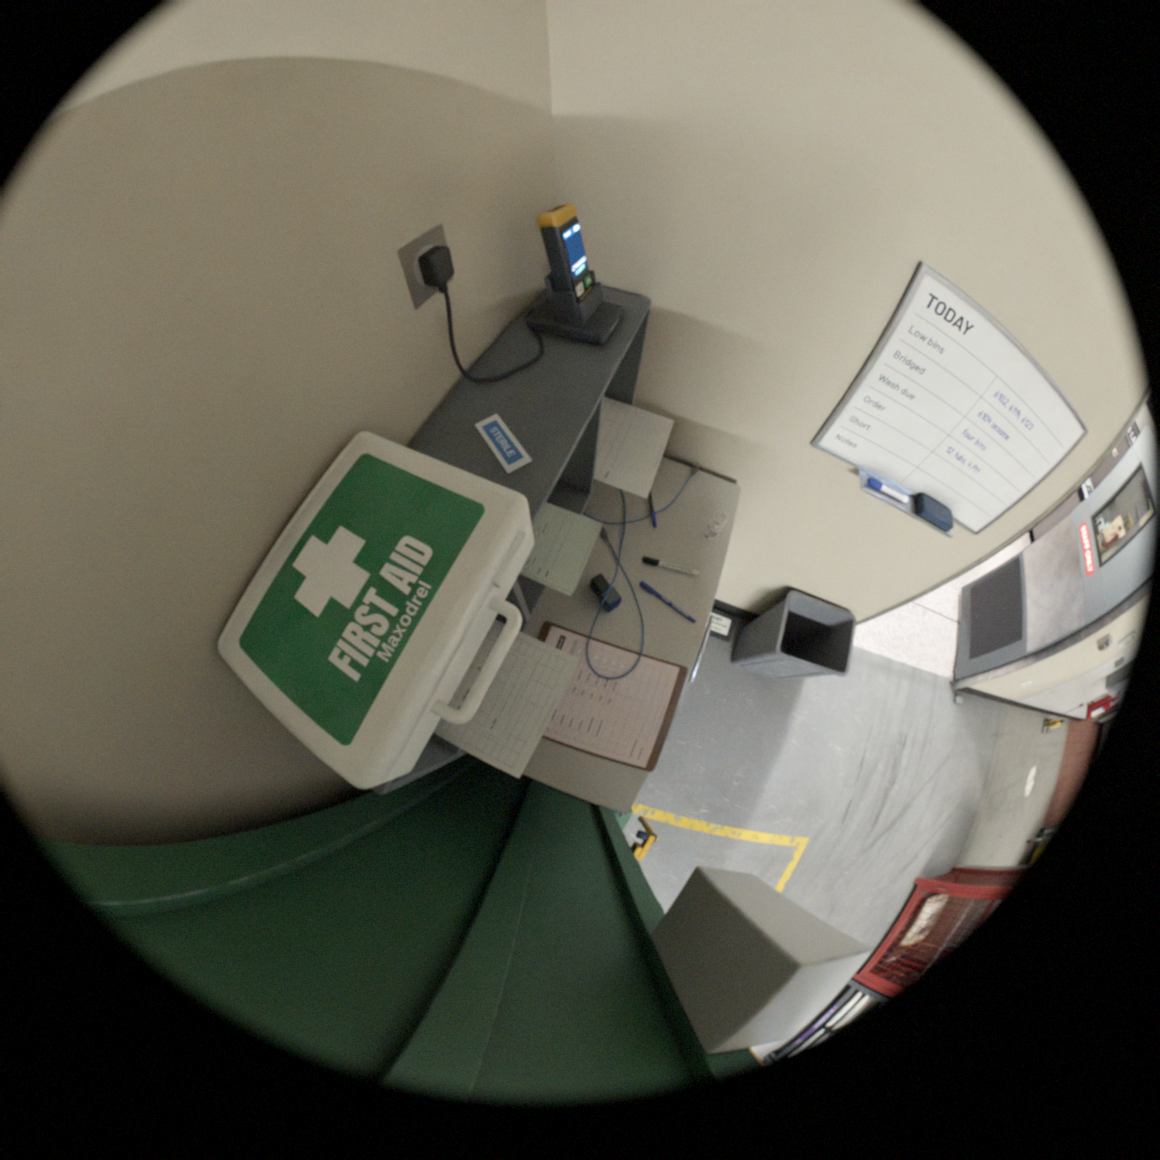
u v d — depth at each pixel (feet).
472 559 0.919
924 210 0.747
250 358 0.740
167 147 0.245
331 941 0.440
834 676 4.504
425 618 0.845
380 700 0.741
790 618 4.255
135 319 0.404
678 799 3.918
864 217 1.009
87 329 0.298
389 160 0.795
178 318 0.507
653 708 2.107
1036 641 1.801
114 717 0.432
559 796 3.725
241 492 0.849
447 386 1.648
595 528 2.203
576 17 0.751
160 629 0.633
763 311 1.769
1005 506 1.357
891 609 3.111
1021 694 2.297
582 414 1.534
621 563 2.662
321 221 0.732
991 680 2.768
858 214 1.019
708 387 2.421
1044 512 1.033
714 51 0.709
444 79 0.725
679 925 0.840
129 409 0.464
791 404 2.152
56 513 0.313
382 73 0.549
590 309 1.734
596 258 2.013
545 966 0.665
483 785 3.069
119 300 0.347
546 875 1.607
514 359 1.738
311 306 0.848
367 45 0.434
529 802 2.852
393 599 0.871
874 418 1.798
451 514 0.987
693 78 0.883
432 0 0.413
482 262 1.479
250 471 0.860
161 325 0.473
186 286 0.490
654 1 0.559
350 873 0.901
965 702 3.404
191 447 0.658
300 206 0.650
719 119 1.018
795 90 0.693
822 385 1.905
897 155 0.636
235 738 0.932
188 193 0.368
